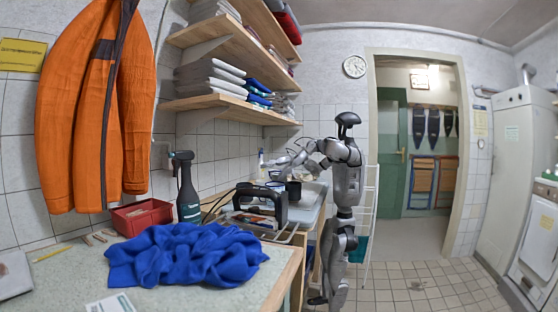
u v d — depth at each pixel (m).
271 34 1.210
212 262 0.350
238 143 1.386
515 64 0.878
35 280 0.122
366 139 1.635
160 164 0.755
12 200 0.163
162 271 0.293
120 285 0.253
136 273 0.289
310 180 1.415
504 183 0.926
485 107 1.162
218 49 0.850
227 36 0.716
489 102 1.135
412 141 2.578
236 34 0.718
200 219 0.580
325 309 1.102
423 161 2.467
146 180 0.581
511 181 0.827
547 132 0.459
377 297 1.135
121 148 0.479
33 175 0.246
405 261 1.530
